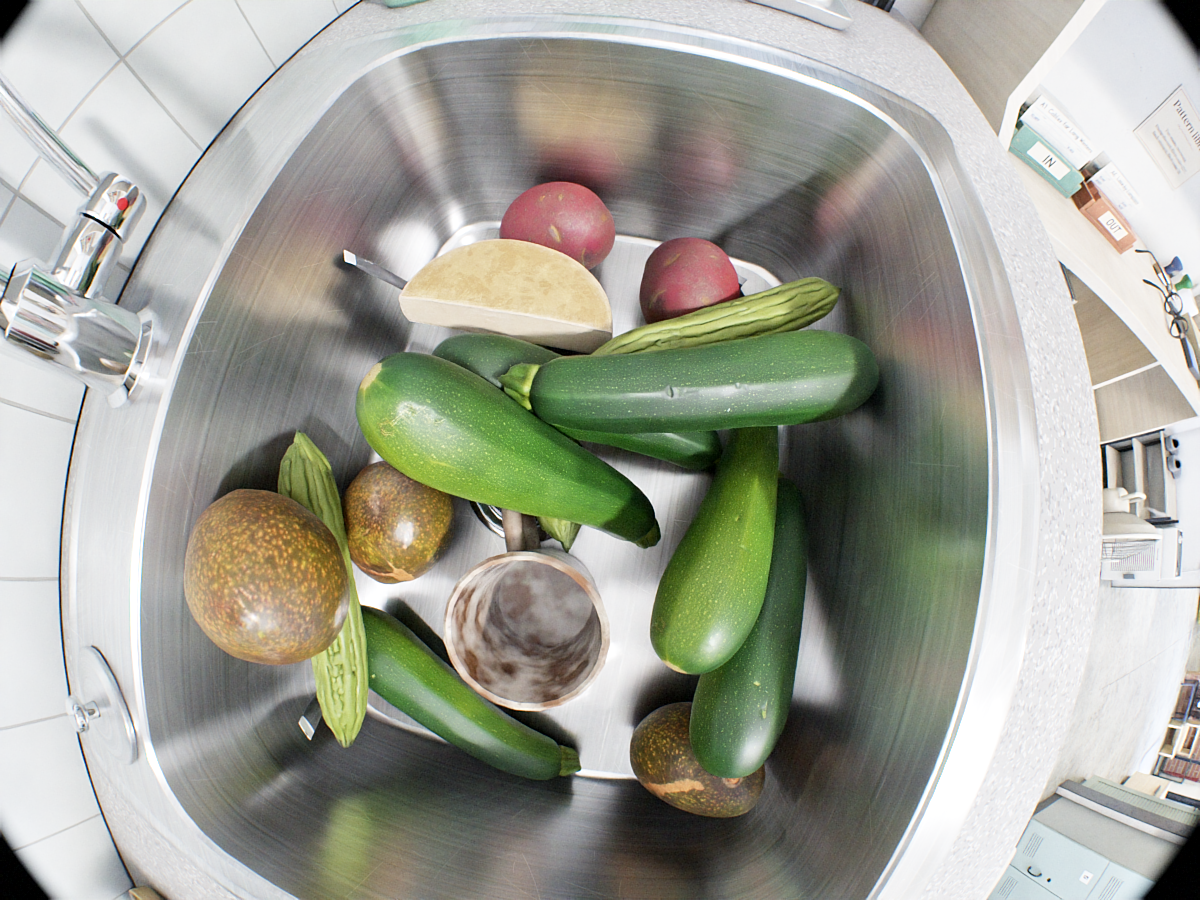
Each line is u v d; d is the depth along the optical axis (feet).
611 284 1.001
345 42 0.524
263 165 0.434
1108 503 1.462
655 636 0.516
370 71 0.503
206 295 0.389
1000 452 0.341
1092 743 2.185
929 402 0.474
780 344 0.572
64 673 0.234
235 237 0.409
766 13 0.565
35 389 0.239
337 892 0.259
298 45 0.548
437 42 0.507
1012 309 0.380
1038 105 0.494
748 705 0.489
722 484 0.678
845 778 0.403
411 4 0.576
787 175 0.711
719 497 0.648
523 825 0.547
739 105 0.581
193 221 0.417
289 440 0.626
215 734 0.383
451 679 0.703
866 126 0.515
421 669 0.676
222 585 0.297
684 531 0.876
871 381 0.571
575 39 0.503
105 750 0.213
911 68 0.558
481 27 0.508
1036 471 0.330
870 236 0.646
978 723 0.271
